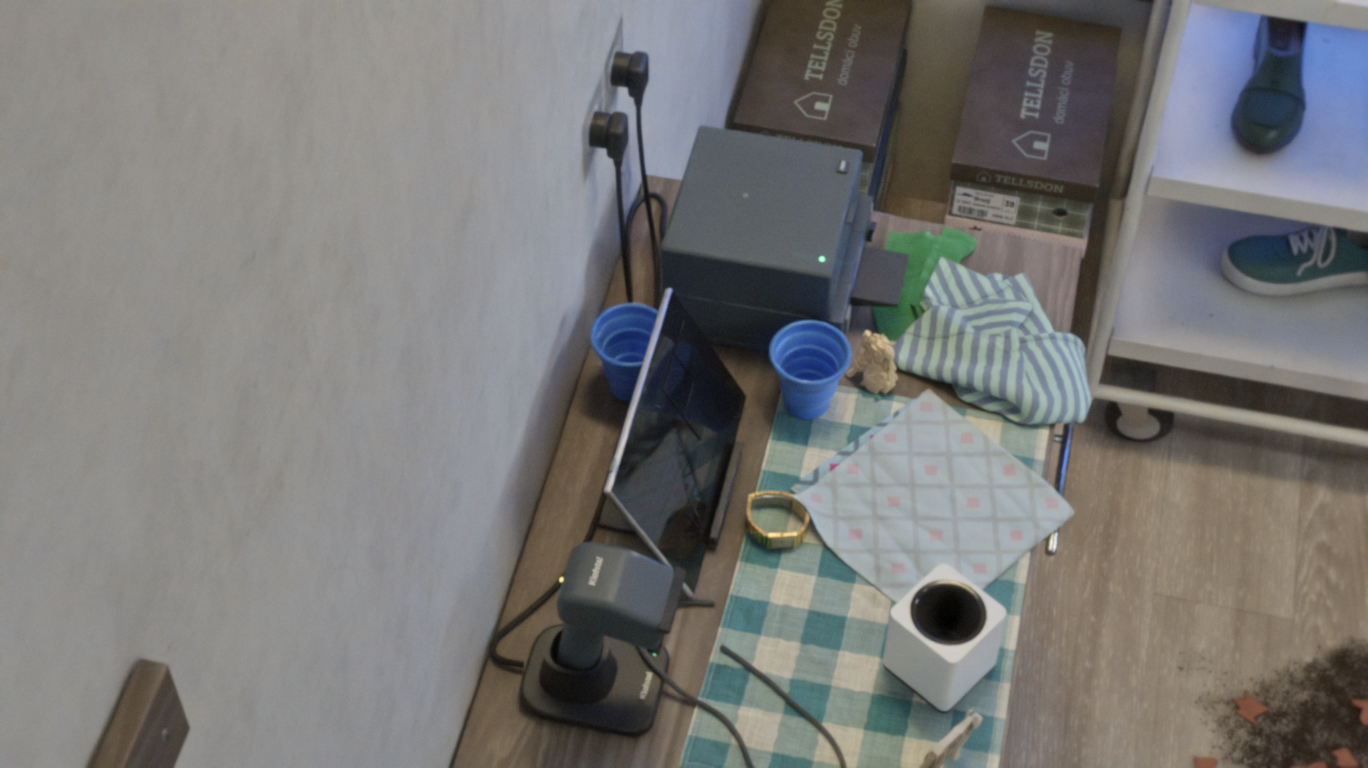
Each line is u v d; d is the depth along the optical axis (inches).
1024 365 87.57
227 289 47.04
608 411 87.57
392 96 56.53
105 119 39.30
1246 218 124.08
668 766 77.75
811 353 87.22
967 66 128.23
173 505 46.14
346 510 59.15
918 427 86.85
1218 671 116.62
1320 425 119.73
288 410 52.66
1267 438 126.24
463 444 71.30
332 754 62.17
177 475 46.06
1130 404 122.82
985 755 78.04
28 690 40.43
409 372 63.05
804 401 85.93
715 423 84.81
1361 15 97.16
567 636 76.61
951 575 78.24
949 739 76.32
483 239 69.02
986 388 86.87
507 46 67.64
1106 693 115.76
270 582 53.66
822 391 85.44
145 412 43.67
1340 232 118.70
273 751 56.44
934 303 90.19
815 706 79.21
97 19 38.23
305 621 57.20
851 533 83.71
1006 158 115.73
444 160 62.70
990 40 121.33
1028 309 89.99
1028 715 114.92
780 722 78.79
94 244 39.80
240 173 46.56
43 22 36.20
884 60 120.62
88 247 39.56
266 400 50.91
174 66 41.99
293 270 51.17
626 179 92.04
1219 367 117.34
